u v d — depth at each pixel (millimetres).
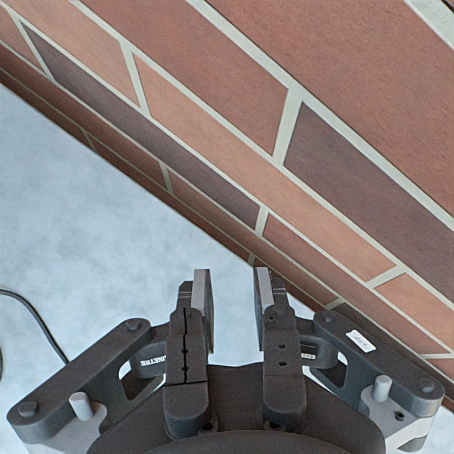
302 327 153
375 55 151
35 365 353
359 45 151
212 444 71
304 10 151
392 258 286
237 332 375
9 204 330
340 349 140
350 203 254
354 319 478
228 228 448
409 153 186
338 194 252
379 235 268
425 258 260
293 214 317
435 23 128
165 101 275
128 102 311
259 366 131
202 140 295
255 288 169
